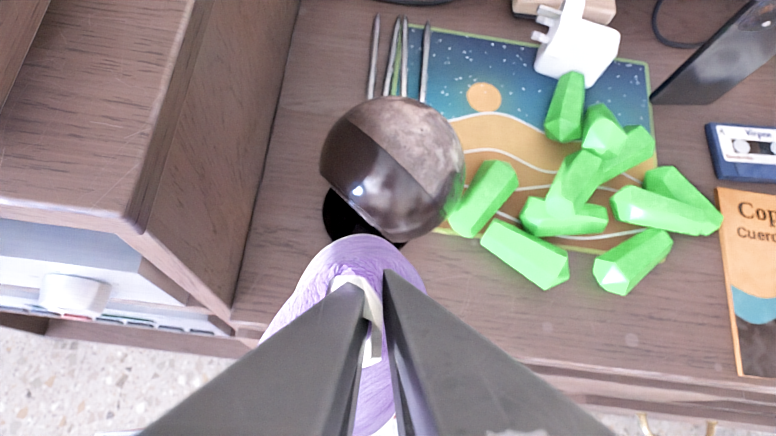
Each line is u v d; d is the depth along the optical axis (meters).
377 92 0.528
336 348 0.068
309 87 0.521
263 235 0.462
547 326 0.460
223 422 0.052
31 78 0.208
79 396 1.042
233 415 0.053
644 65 0.576
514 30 0.576
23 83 0.206
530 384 0.060
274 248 0.459
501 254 0.462
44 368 1.053
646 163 0.531
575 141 0.531
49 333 1.003
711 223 0.488
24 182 0.192
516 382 0.060
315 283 0.095
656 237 0.472
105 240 0.338
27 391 1.035
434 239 0.478
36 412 1.023
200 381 1.076
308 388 0.059
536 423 0.053
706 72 0.507
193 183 0.295
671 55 0.588
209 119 0.308
